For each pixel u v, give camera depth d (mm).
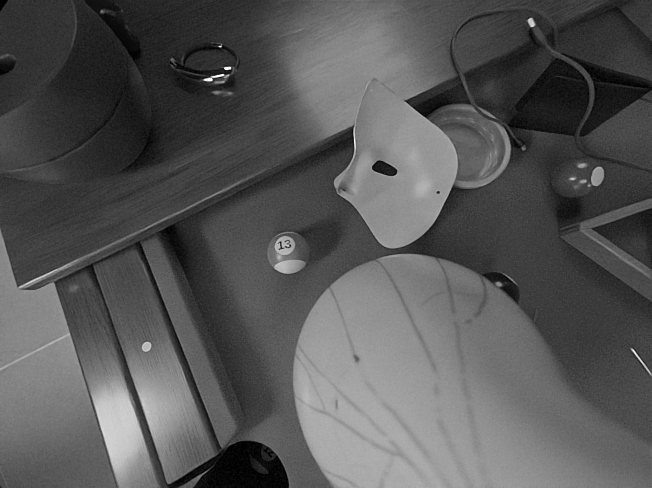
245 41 338
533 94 363
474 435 77
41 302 1095
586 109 340
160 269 307
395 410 106
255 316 331
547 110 351
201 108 316
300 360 188
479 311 131
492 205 363
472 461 73
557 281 340
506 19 345
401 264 190
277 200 365
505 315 134
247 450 395
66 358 1048
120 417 271
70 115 198
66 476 962
